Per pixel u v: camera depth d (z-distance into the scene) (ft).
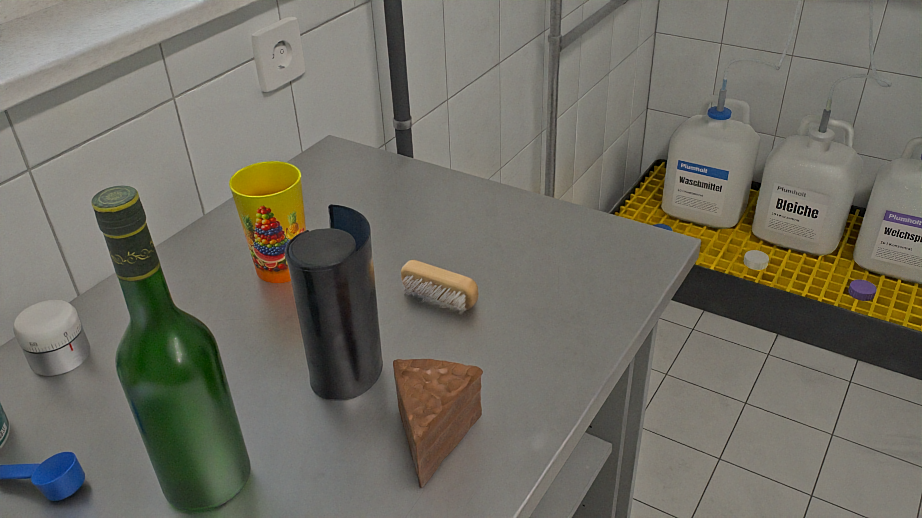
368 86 4.413
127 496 2.400
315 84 4.040
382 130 4.645
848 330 6.826
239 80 3.600
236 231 3.521
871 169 7.760
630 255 3.278
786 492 5.890
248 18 3.540
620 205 8.192
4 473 2.431
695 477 6.025
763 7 7.517
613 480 4.261
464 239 3.410
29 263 2.983
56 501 2.395
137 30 2.972
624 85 7.878
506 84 5.778
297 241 2.473
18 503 2.394
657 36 8.209
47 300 2.858
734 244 7.675
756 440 6.288
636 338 2.888
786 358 7.004
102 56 2.880
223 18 3.422
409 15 4.544
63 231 3.066
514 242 3.380
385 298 3.110
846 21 7.204
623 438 4.107
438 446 2.388
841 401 6.582
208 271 3.292
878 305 6.791
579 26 6.140
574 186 7.521
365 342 2.610
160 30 3.055
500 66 5.630
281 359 2.855
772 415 6.487
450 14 4.896
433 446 2.357
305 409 2.657
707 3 7.772
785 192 7.164
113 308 3.120
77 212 3.093
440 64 4.963
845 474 5.999
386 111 4.624
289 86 3.884
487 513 2.307
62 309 2.799
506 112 5.905
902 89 7.248
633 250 3.304
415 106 4.863
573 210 3.560
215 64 3.458
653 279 3.146
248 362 2.848
